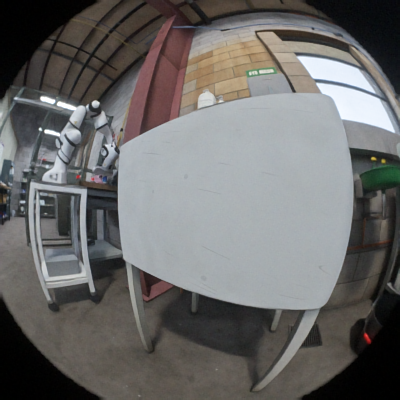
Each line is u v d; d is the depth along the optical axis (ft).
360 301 0.861
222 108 0.644
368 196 1.112
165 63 3.309
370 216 1.055
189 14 3.282
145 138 0.946
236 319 1.976
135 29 3.943
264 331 1.493
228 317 2.063
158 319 1.910
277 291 0.490
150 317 1.925
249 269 0.567
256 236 0.561
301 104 0.439
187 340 1.440
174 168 0.789
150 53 2.766
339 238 0.368
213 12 3.037
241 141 0.598
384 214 0.662
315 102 0.398
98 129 2.656
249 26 2.535
